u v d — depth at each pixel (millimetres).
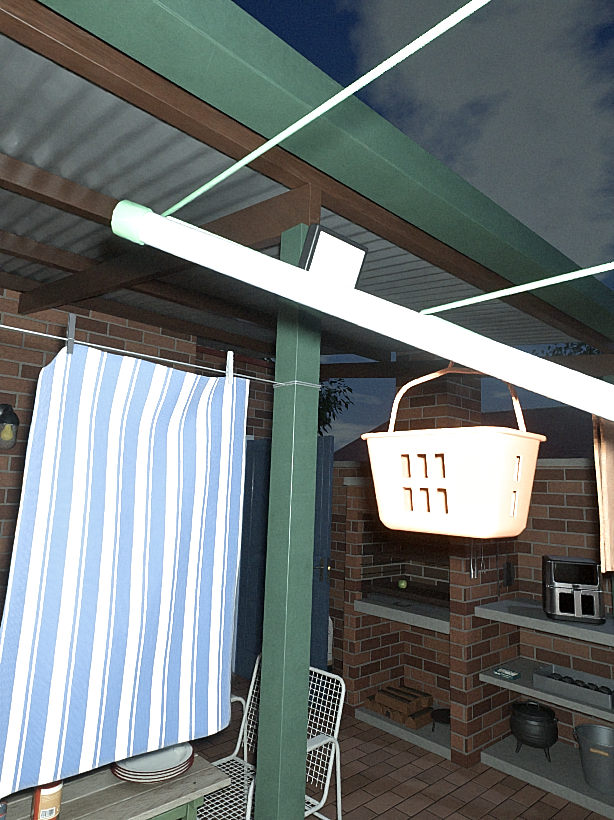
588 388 396
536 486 3850
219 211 1806
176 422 1090
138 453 1035
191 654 1062
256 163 1272
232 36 913
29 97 1283
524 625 3203
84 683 918
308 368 1280
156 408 1051
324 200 1422
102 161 1556
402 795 2951
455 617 3414
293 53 1009
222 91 991
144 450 1044
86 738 916
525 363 400
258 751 1188
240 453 1175
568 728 3524
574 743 3490
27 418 3041
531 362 401
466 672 3326
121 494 998
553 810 2882
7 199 1902
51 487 908
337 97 298
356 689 3941
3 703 835
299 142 1126
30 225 2139
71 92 1222
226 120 1185
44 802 1352
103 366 984
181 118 1128
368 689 4026
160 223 425
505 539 3709
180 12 846
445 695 4039
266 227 1437
